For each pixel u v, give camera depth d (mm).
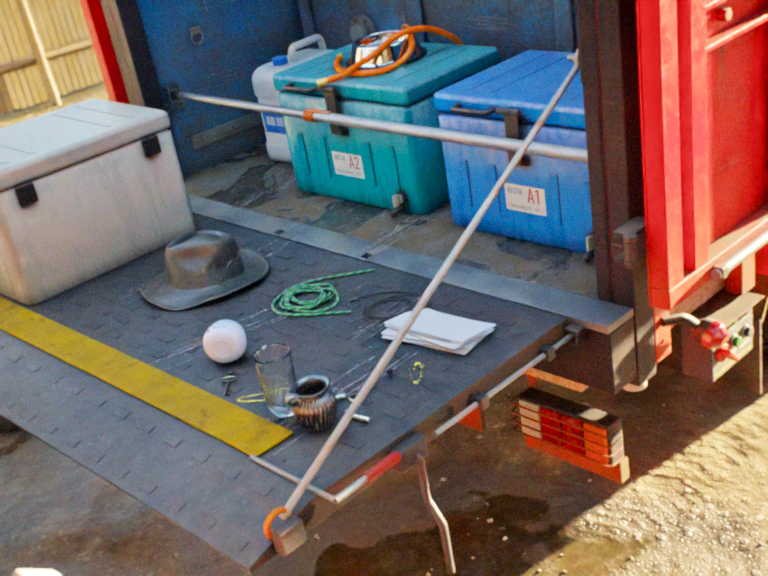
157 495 2115
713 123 2351
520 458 3203
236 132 3875
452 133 2744
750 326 2805
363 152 3153
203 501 2054
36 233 2910
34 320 2854
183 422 2272
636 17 2152
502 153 2744
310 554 2963
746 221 2541
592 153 2299
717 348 2703
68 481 3493
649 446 3159
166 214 3185
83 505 3357
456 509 3035
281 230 3178
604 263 2409
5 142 3054
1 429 3837
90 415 2400
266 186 3545
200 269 2816
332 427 2159
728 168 2444
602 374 2430
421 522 3008
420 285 2685
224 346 2435
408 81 2975
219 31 3738
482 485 3115
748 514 2835
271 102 3638
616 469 2736
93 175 2990
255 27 3841
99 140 2980
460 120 2801
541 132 2621
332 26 3846
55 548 3185
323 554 2954
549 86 2710
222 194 3545
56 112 3281
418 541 2938
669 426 3233
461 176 2888
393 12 3597
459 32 3424
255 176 3658
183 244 2816
